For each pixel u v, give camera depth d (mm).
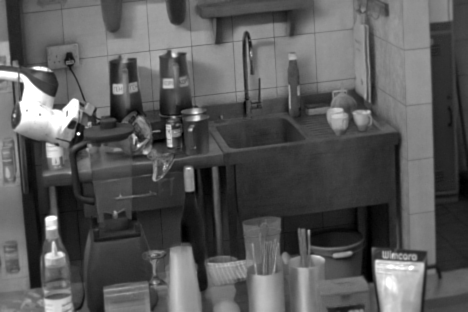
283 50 5562
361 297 2982
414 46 4928
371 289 3624
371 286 3648
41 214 5522
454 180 7411
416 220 5046
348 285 3023
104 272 3334
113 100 5266
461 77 7809
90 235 3419
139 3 5436
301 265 3278
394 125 5156
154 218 5599
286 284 3495
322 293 2987
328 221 5720
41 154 5479
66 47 5385
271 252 3247
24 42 5207
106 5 5289
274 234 3326
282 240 5703
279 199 5016
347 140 5012
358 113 5162
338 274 5225
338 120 5048
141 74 5487
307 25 5559
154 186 4923
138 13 5442
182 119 5234
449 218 7139
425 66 4948
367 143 5026
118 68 5233
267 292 3162
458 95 7583
